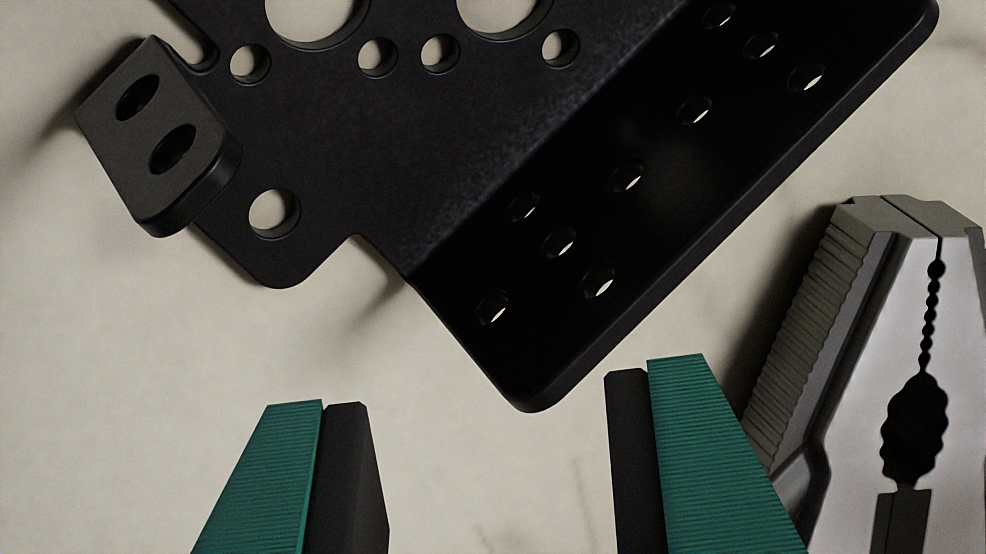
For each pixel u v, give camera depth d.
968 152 0.196
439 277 0.175
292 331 0.178
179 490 0.180
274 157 0.169
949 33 0.190
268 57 0.165
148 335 0.173
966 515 0.195
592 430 0.193
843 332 0.187
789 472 0.190
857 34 0.161
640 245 0.161
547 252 0.169
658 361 0.101
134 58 0.159
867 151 0.192
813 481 0.191
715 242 0.158
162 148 0.148
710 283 0.191
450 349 0.184
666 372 0.100
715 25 0.175
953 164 0.196
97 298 0.170
